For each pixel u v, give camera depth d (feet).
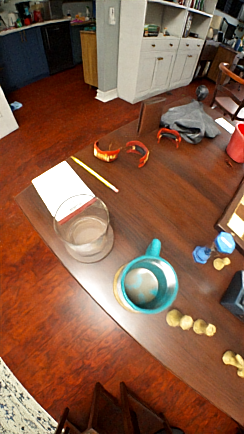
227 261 0.938
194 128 1.400
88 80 5.876
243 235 1.087
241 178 1.410
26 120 5.411
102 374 2.523
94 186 1.263
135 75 4.870
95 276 1.000
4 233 3.571
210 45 5.503
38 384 2.314
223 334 0.863
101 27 3.478
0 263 3.276
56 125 5.240
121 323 0.893
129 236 1.116
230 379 0.729
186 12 3.492
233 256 1.086
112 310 0.922
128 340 2.836
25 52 5.427
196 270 1.039
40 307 2.988
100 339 2.820
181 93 6.883
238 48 6.251
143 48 3.983
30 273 3.253
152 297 0.927
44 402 2.158
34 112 5.646
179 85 7.094
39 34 5.124
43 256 3.425
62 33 5.692
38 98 6.174
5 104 4.166
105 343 2.792
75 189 1.222
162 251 1.084
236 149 1.380
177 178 1.340
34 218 1.133
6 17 4.343
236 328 0.875
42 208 1.169
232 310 0.874
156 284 0.960
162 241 1.112
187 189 1.300
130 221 1.160
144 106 1.227
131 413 2.142
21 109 5.792
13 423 1.840
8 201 3.927
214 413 2.108
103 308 0.926
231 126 1.801
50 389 2.298
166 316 0.917
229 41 7.926
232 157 1.489
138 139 1.514
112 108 5.787
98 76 5.240
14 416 1.914
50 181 1.245
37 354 2.584
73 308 3.038
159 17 3.968
